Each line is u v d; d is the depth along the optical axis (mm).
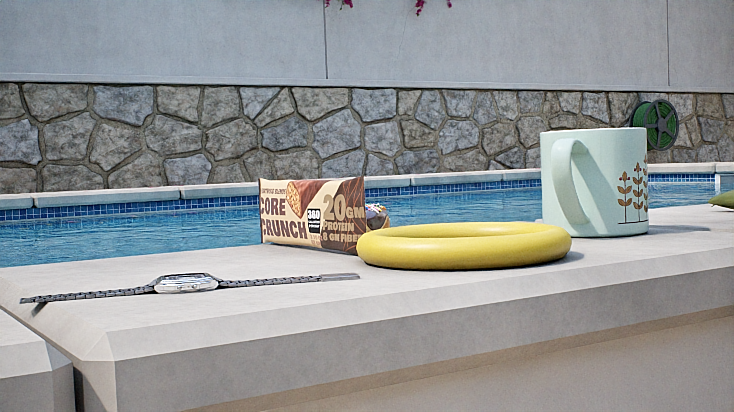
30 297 499
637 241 696
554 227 610
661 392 620
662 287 573
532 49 5892
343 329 444
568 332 528
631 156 735
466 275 533
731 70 7043
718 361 654
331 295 473
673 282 579
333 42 5068
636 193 739
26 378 362
